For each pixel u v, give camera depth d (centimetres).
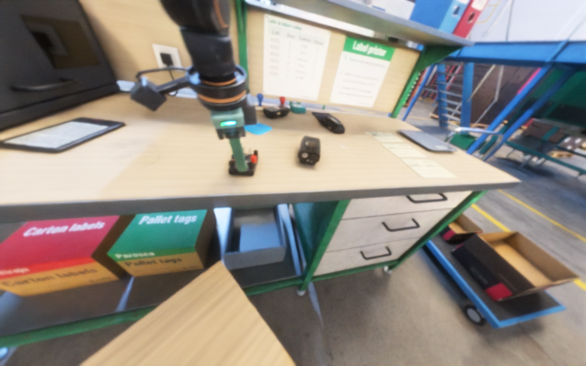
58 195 25.4
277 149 48.6
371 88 94.0
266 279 82.4
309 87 85.9
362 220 60.5
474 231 122.4
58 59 44.5
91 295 67.4
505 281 89.7
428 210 69.4
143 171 32.5
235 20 64.3
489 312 89.2
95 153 34.4
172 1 13.2
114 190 27.8
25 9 38.3
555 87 233.2
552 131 351.9
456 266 108.3
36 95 40.0
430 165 56.7
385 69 89.1
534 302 97.4
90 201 25.6
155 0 56.7
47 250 59.4
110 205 26.7
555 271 96.1
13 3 36.4
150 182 30.5
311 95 88.7
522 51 223.3
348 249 75.0
